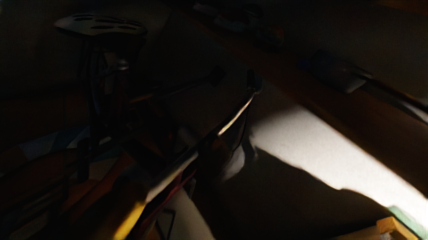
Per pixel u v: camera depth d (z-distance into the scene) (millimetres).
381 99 342
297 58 379
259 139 535
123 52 398
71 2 600
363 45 363
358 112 190
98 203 107
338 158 388
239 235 573
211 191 668
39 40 612
